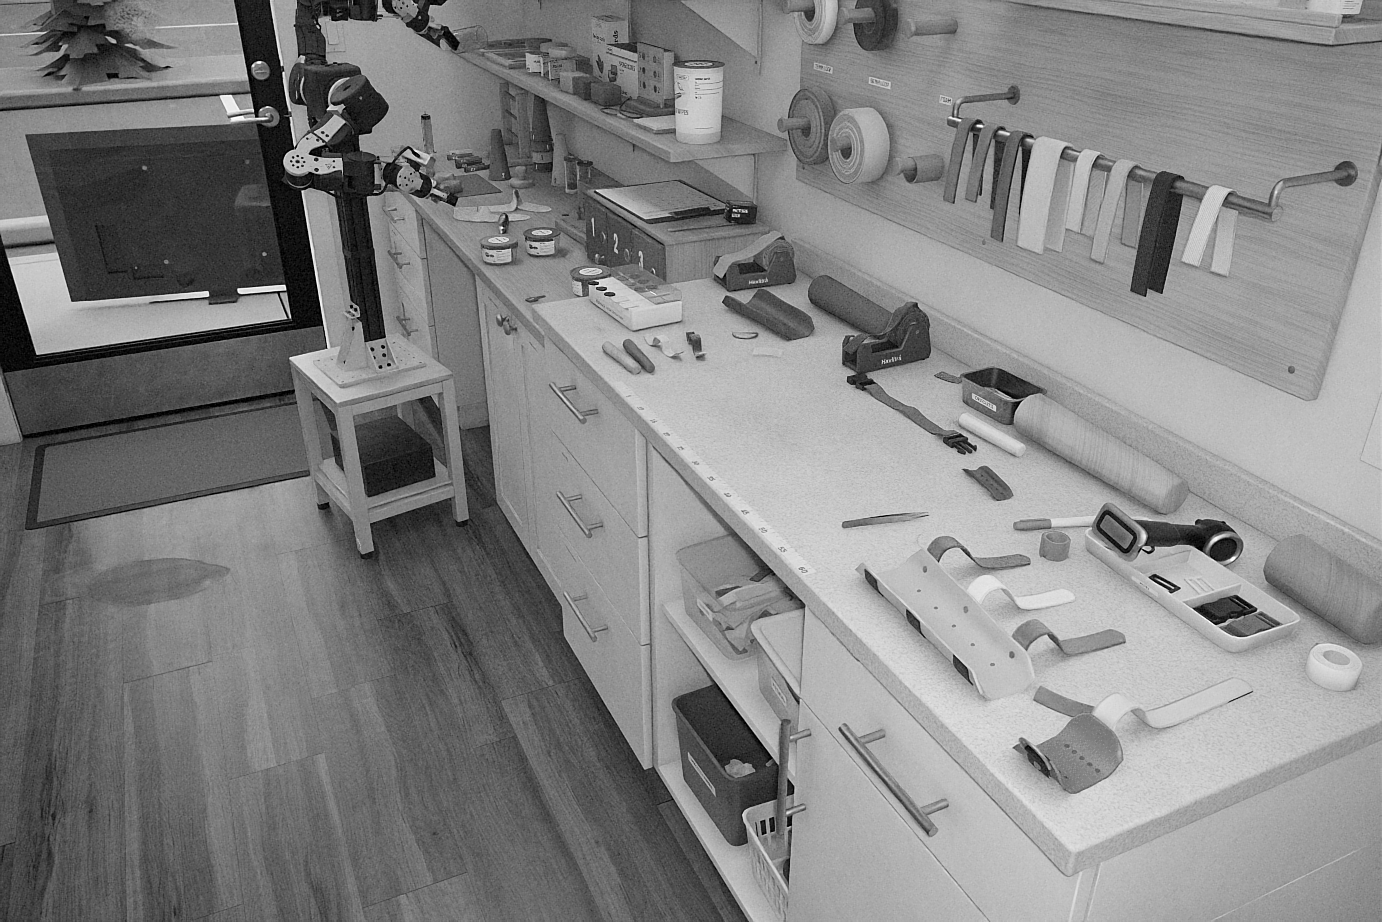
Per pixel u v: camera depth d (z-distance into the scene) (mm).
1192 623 1200
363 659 2594
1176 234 1409
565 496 2255
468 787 2227
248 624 2716
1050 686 1119
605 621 2169
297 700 2464
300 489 3318
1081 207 1389
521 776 2254
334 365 2932
